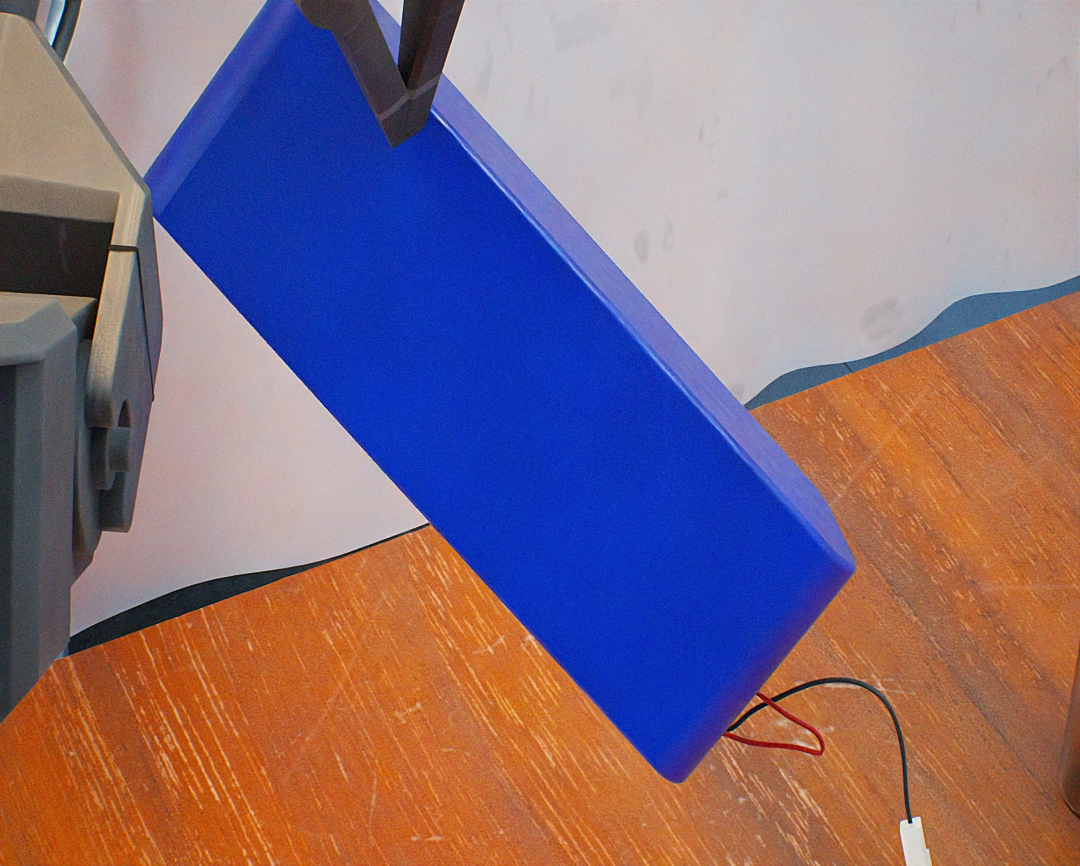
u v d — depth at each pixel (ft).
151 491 3.100
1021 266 3.655
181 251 2.969
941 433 3.447
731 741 3.040
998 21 3.452
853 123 3.367
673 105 3.215
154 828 2.912
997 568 3.265
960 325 5.688
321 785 2.969
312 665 3.104
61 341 1.168
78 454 1.253
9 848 2.882
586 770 3.000
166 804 2.939
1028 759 3.033
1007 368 3.549
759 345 3.451
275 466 3.146
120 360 1.275
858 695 3.099
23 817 2.915
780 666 3.130
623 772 3.000
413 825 2.931
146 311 1.340
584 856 2.907
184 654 3.109
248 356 3.063
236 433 3.110
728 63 3.202
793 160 3.355
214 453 3.115
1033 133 3.552
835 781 3.000
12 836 2.895
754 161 3.290
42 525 1.145
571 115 3.175
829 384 3.511
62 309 1.198
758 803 2.972
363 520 3.235
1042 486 3.378
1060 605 3.220
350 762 2.995
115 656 3.102
